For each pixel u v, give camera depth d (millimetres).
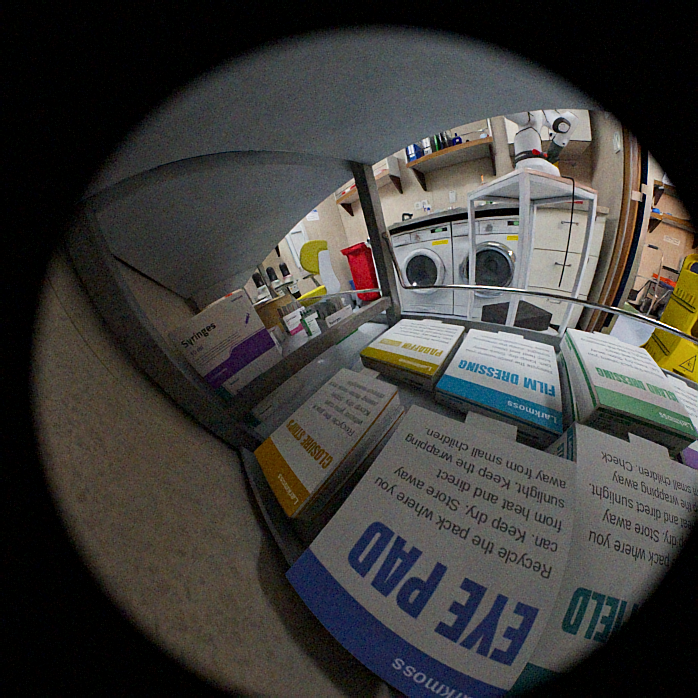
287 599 55
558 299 176
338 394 177
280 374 212
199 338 153
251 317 200
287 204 243
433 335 274
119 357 59
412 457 85
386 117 80
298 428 151
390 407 164
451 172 934
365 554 53
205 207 122
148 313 137
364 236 1981
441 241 1100
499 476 64
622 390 72
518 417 131
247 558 65
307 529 121
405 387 240
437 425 96
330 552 55
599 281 543
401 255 1395
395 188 1311
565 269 647
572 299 160
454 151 668
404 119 84
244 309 189
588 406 91
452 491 66
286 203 237
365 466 151
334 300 373
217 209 143
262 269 710
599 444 63
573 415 110
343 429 139
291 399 283
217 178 88
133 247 76
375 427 150
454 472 73
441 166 915
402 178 1192
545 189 294
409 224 1139
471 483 66
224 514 83
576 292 458
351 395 170
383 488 76
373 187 213
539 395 138
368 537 59
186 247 179
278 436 148
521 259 407
